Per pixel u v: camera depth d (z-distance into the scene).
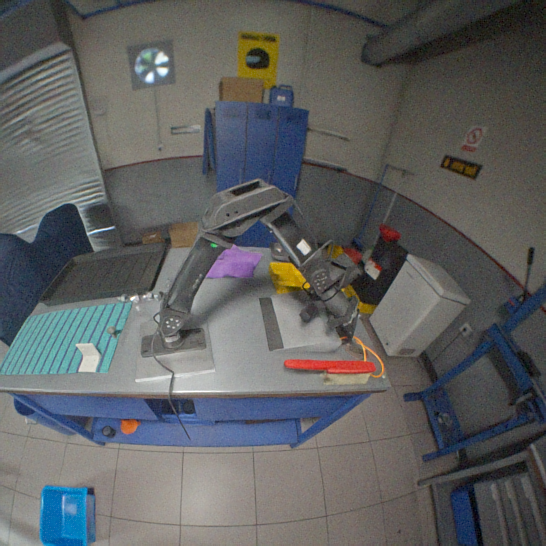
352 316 0.471
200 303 0.701
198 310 0.682
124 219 2.389
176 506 1.103
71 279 0.840
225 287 0.750
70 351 0.598
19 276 1.218
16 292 1.255
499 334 0.633
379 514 0.995
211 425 1.182
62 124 1.096
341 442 1.280
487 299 0.817
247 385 0.533
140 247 0.901
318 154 1.609
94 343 0.612
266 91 1.049
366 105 0.936
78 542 0.894
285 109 1.009
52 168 1.514
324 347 0.568
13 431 1.301
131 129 1.377
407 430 1.283
